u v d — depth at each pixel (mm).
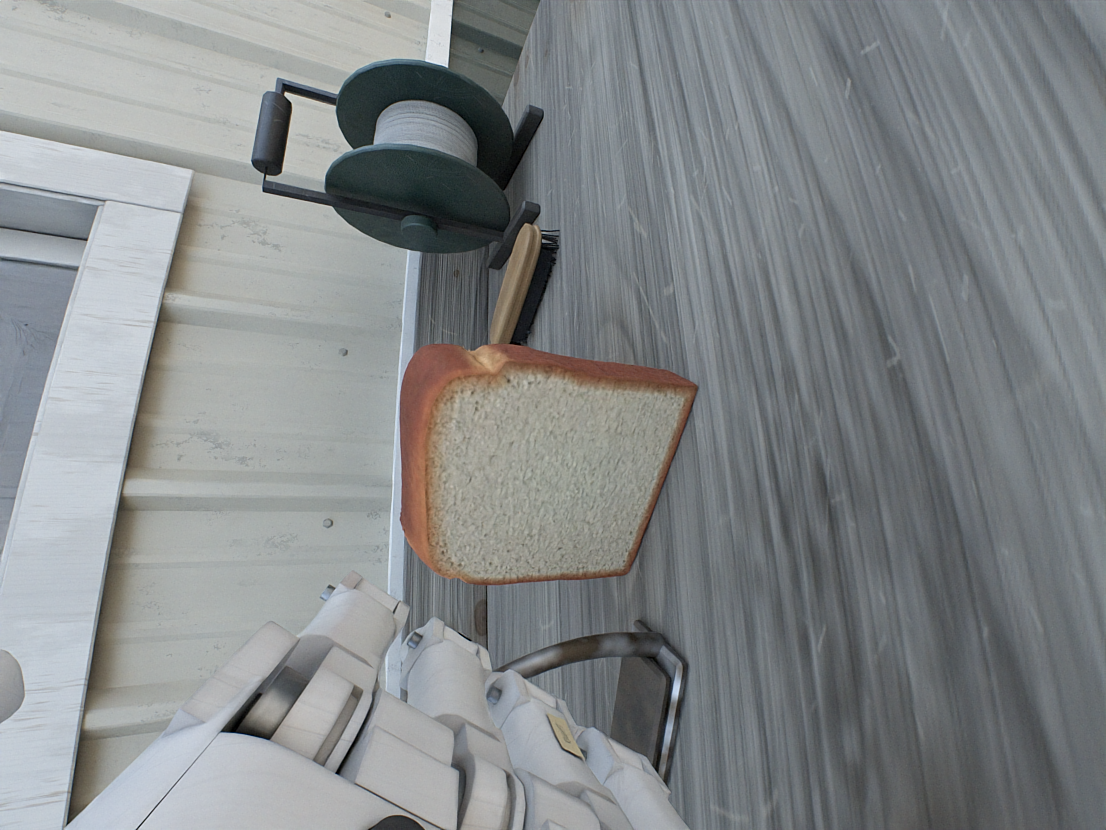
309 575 510
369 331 596
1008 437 105
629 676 229
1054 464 97
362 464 566
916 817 115
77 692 383
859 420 142
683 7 245
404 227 460
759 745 166
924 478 123
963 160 117
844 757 136
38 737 364
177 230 518
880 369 137
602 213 325
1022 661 99
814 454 157
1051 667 94
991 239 111
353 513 547
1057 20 98
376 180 423
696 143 229
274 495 500
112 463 438
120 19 563
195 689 432
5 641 371
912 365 128
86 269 467
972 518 111
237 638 465
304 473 534
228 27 631
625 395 203
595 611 293
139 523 453
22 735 360
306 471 537
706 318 215
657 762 211
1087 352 93
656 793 73
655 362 252
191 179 538
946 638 114
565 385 190
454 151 446
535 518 216
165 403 490
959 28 118
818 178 161
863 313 143
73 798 377
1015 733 98
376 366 604
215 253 548
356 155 387
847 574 142
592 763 82
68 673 384
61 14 536
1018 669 99
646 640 216
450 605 514
